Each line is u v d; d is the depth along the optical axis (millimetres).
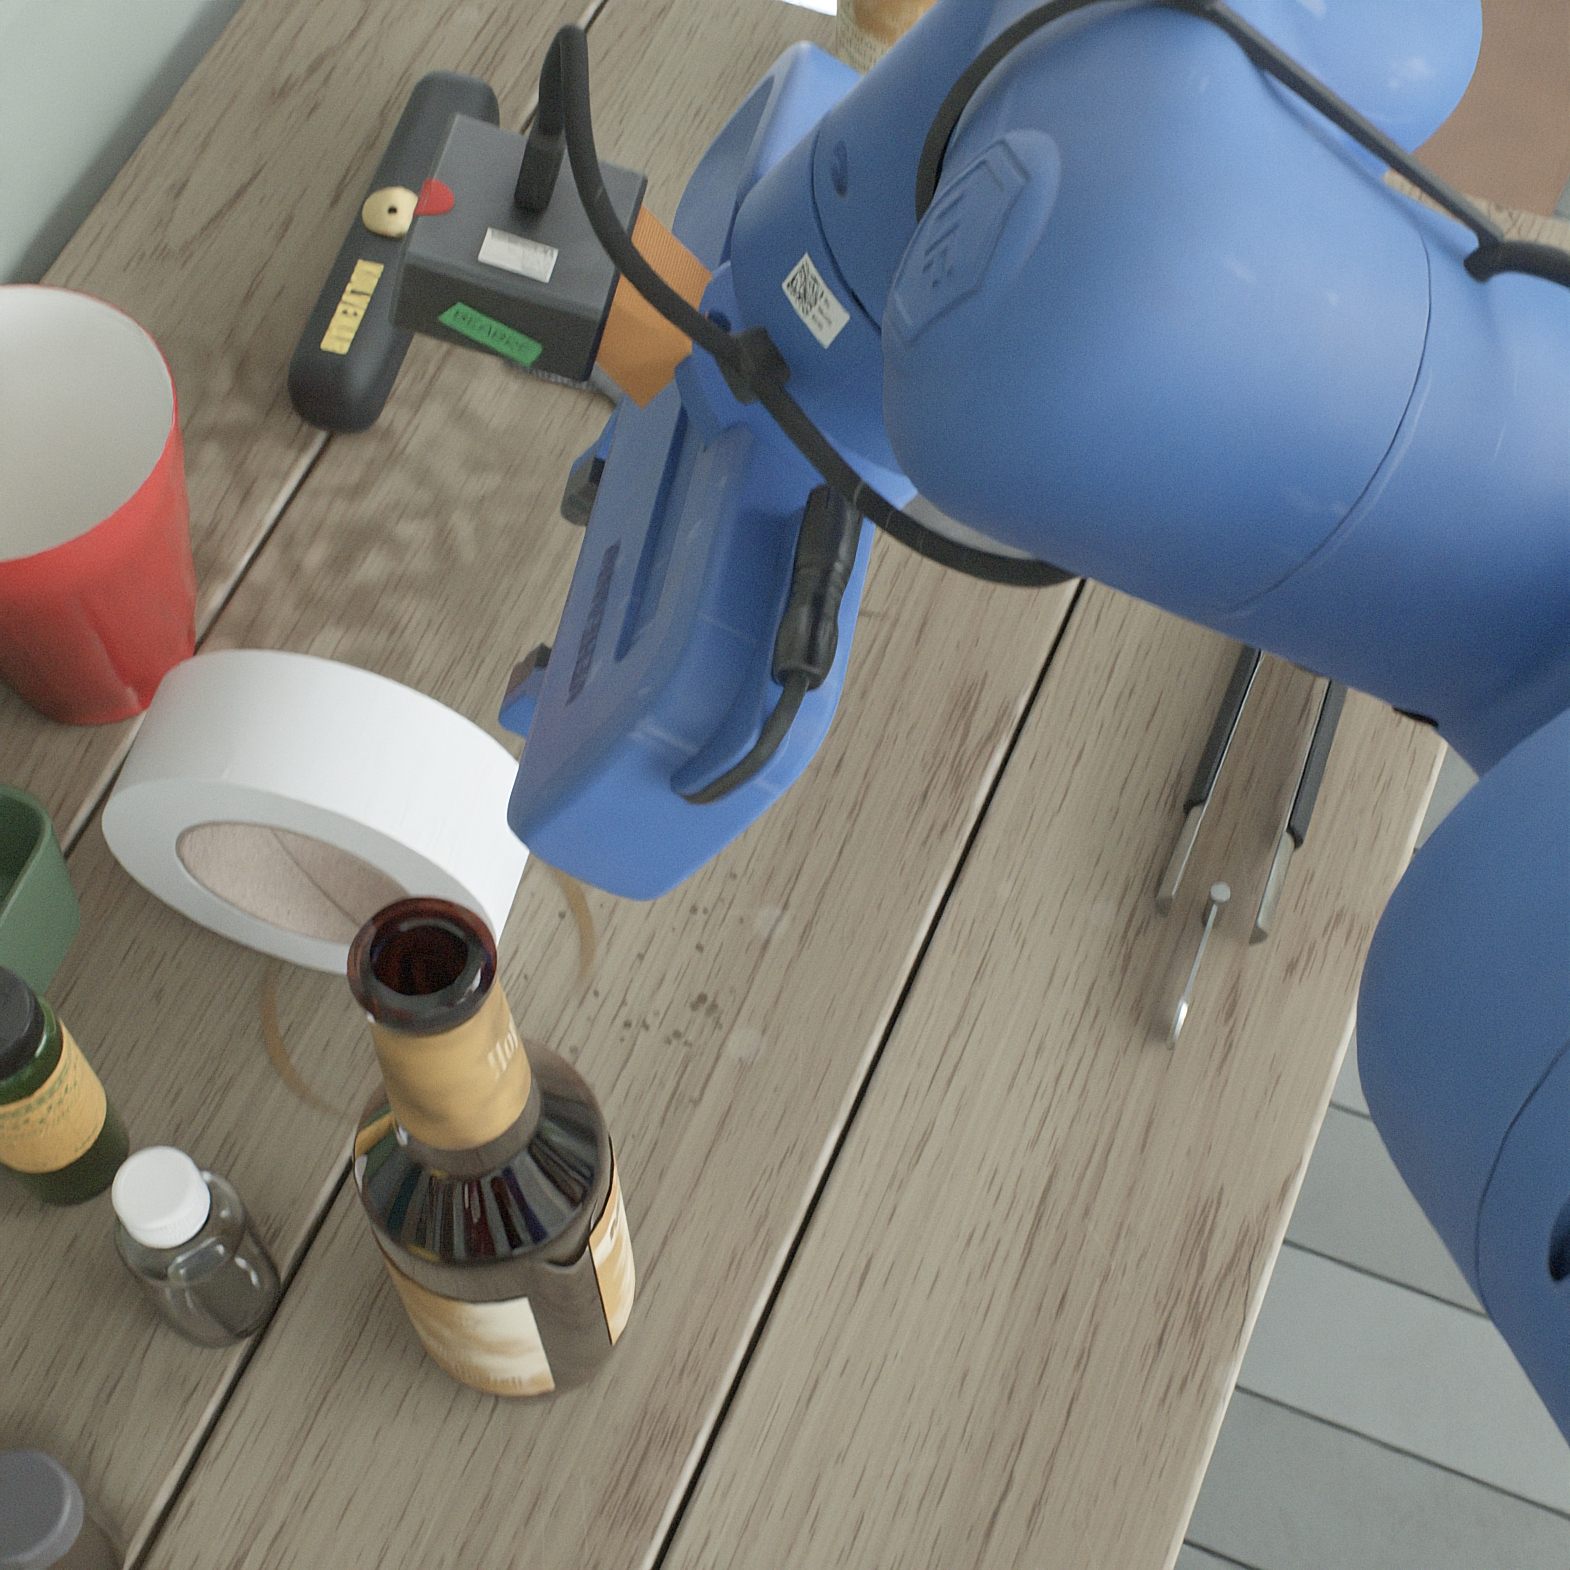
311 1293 706
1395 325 366
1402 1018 269
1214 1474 1426
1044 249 355
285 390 864
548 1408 689
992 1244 711
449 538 833
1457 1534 1409
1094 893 766
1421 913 268
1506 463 378
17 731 797
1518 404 378
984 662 807
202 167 915
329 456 850
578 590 542
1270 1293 1478
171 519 731
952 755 790
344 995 751
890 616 816
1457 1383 1451
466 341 505
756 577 485
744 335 477
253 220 902
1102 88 369
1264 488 366
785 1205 717
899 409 377
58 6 885
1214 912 744
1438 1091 263
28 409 770
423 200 496
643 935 760
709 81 934
